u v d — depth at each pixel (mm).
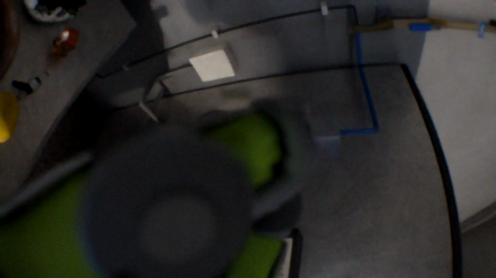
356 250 317
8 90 207
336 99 519
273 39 565
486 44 328
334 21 475
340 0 423
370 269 289
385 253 293
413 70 520
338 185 398
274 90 623
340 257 322
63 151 870
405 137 390
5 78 199
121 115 925
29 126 246
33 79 236
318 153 434
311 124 415
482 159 745
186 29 580
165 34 603
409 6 370
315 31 515
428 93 568
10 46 192
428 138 365
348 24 471
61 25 281
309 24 501
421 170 340
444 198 290
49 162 796
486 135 606
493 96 446
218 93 717
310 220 381
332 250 334
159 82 801
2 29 172
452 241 243
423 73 514
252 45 596
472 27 288
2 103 178
